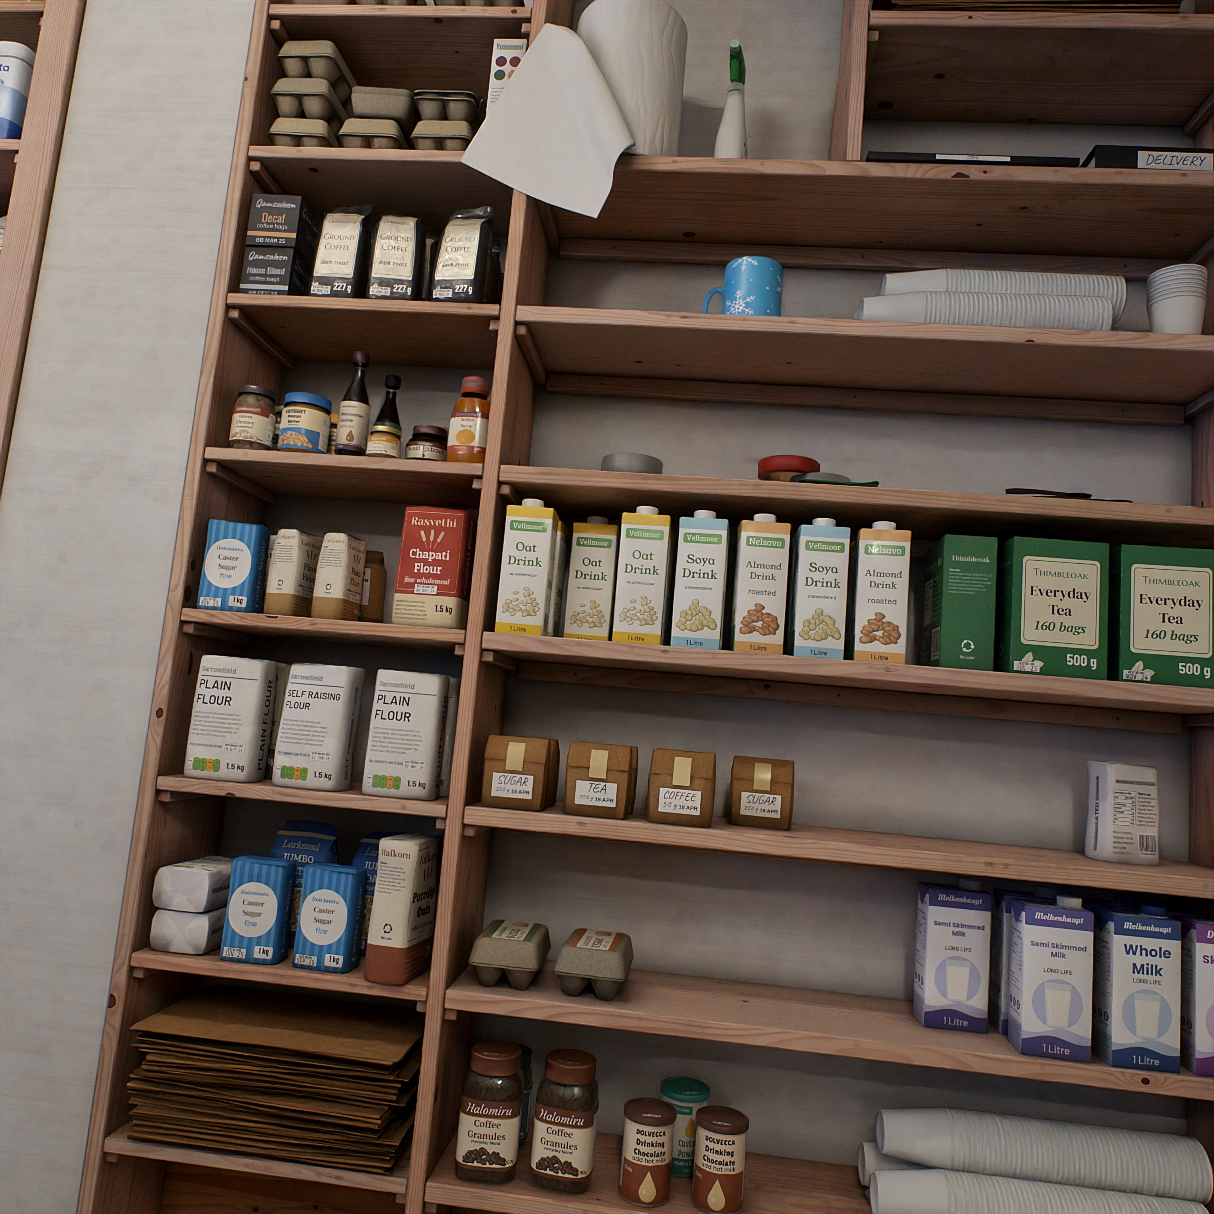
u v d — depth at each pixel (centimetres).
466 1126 131.2
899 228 156.8
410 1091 136.0
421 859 136.5
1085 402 156.8
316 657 165.0
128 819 141.0
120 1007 136.3
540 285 164.3
